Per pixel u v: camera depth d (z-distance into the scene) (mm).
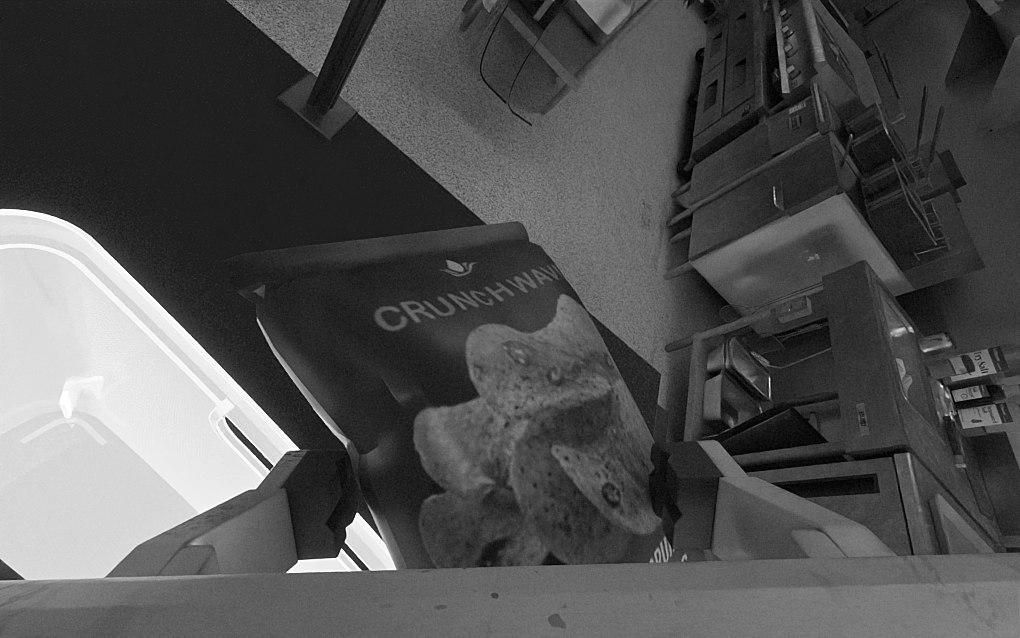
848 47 3320
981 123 2506
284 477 98
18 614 56
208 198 398
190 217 384
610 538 99
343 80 461
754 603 56
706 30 4939
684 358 2448
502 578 61
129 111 383
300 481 97
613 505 103
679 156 3331
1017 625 53
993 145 2481
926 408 1617
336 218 466
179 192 385
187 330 355
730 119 2870
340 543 102
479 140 2032
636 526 106
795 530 79
